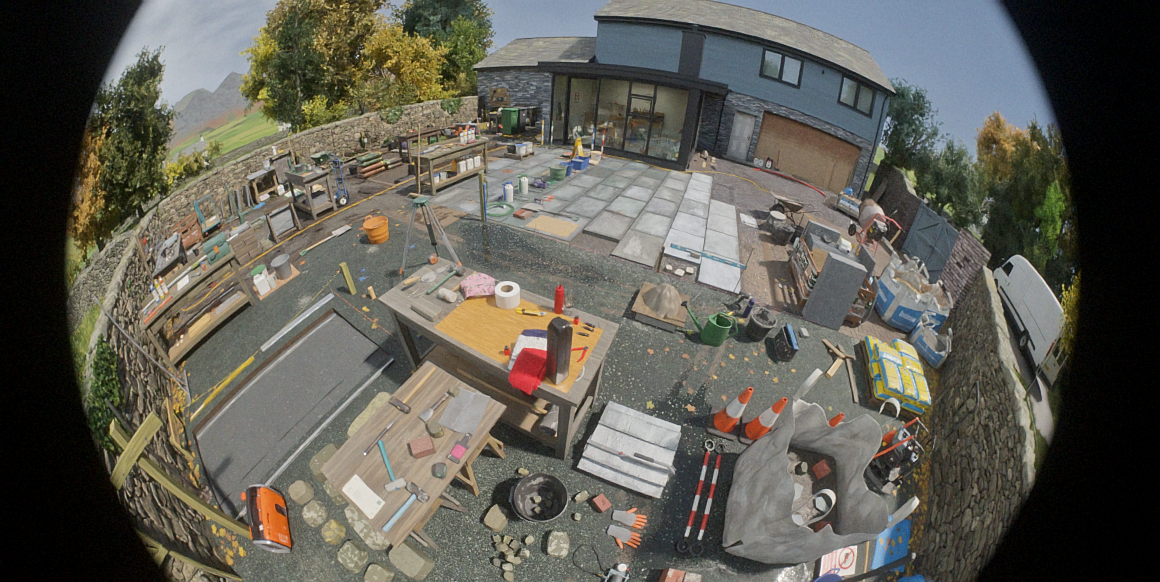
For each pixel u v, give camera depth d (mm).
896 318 3022
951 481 766
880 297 3384
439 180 5767
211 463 1004
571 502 1658
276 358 2219
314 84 9887
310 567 832
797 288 3867
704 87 6993
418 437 1278
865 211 4237
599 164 8028
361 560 1020
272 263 3015
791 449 1653
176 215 3322
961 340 2069
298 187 6347
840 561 930
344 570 934
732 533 1276
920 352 2575
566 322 1277
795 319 3280
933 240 4327
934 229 4324
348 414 1924
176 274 1620
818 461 1526
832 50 7856
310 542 989
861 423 1322
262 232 4221
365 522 1226
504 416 1969
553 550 1331
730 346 2894
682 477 1806
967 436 890
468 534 1396
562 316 1872
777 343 2843
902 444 1293
